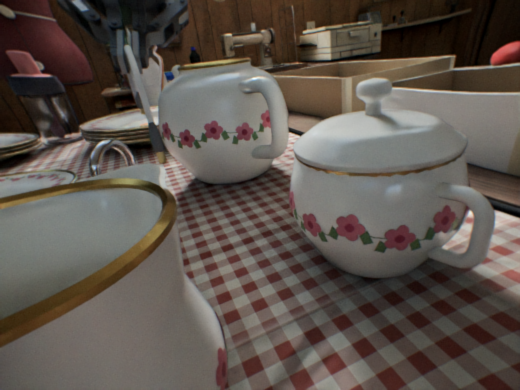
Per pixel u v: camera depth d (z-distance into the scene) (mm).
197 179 362
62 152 567
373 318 155
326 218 156
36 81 580
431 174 139
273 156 277
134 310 67
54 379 59
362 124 159
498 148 281
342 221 150
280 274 192
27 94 582
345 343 144
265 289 182
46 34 1558
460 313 152
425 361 133
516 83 391
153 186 98
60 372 59
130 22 352
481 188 262
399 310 157
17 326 52
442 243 155
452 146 144
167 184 359
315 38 2101
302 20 2340
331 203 152
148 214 109
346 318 157
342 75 856
